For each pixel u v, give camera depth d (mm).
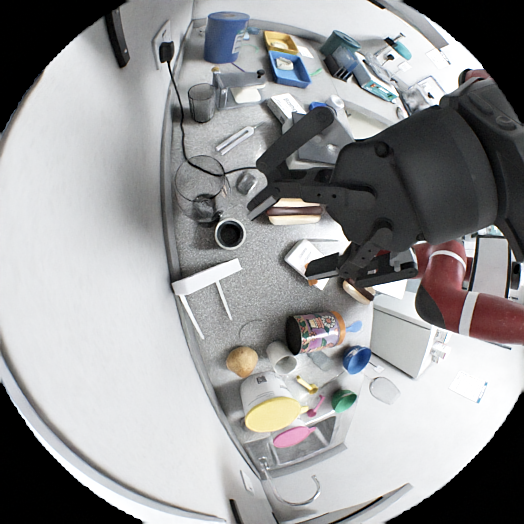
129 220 172
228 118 383
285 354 388
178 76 314
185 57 308
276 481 454
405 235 92
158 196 296
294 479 455
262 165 103
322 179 116
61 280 59
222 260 410
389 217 90
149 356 159
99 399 56
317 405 510
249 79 309
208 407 325
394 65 442
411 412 662
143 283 195
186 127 356
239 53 357
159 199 302
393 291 703
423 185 50
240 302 428
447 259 308
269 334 455
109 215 126
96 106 66
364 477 322
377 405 892
